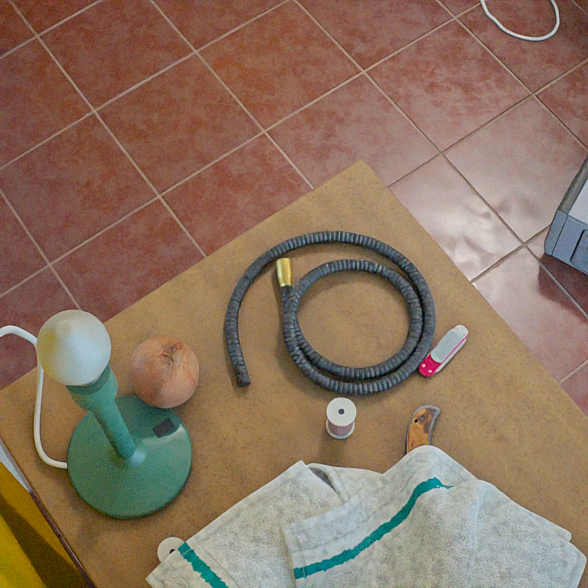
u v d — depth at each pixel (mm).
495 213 2131
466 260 2085
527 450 1135
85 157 2199
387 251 1226
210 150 2201
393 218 1258
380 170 2175
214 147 2204
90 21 2355
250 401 1164
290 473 1069
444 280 1223
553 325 2023
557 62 2289
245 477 1128
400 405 1160
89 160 2196
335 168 2178
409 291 1203
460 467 1120
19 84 2284
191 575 1020
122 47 2321
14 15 2369
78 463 1119
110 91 2270
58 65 2306
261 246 1245
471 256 2089
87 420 1142
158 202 2150
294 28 2335
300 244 1234
